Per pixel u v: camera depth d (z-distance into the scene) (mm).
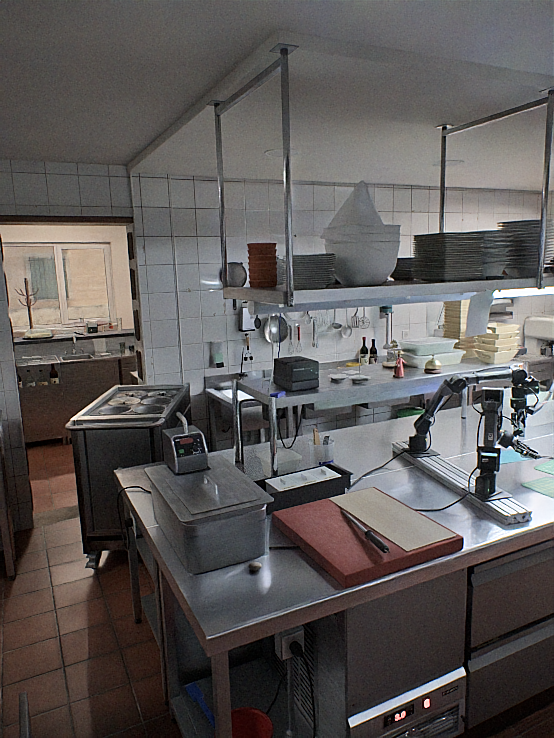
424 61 1958
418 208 4996
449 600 1899
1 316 3651
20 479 3861
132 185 3850
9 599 3093
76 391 5736
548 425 3224
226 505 1785
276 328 4555
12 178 3556
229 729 1586
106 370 5837
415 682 1888
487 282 2282
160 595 2174
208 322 4287
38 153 3377
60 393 5670
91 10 1553
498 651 2067
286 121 1761
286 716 2077
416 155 3545
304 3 1549
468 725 2030
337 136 2947
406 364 2981
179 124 2689
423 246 2300
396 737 1972
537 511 2136
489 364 2949
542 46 1922
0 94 2252
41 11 1550
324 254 1938
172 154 3277
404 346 2967
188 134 2802
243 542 1817
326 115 2526
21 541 3757
